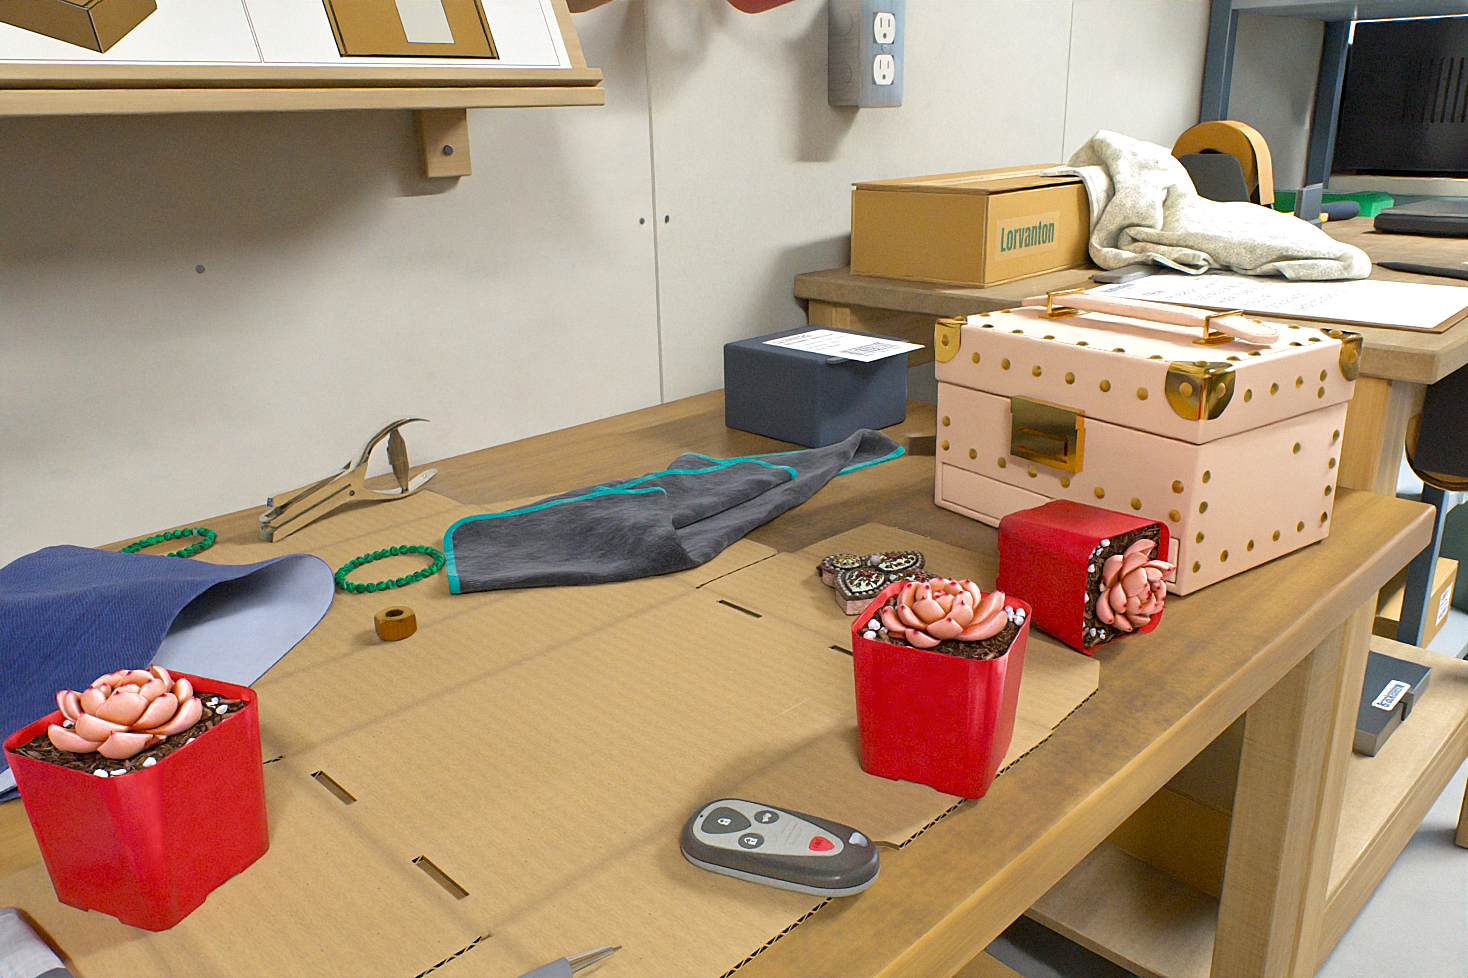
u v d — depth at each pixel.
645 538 0.688
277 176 0.792
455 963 0.373
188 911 0.397
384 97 0.658
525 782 0.472
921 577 0.629
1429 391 1.016
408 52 0.684
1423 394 1.022
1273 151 2.007
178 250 0.756
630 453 0.926
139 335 0.750
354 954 0.377
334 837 0.439
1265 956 0.861
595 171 0.982
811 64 1.141
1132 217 1.167
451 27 0.707
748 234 1.128
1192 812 1.166
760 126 1.109
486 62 0.719
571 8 0.873
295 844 0.435
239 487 0.819
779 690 0.542
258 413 0.817
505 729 0.512
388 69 0.660
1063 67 1.469
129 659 0.556
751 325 1.159
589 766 0.482
